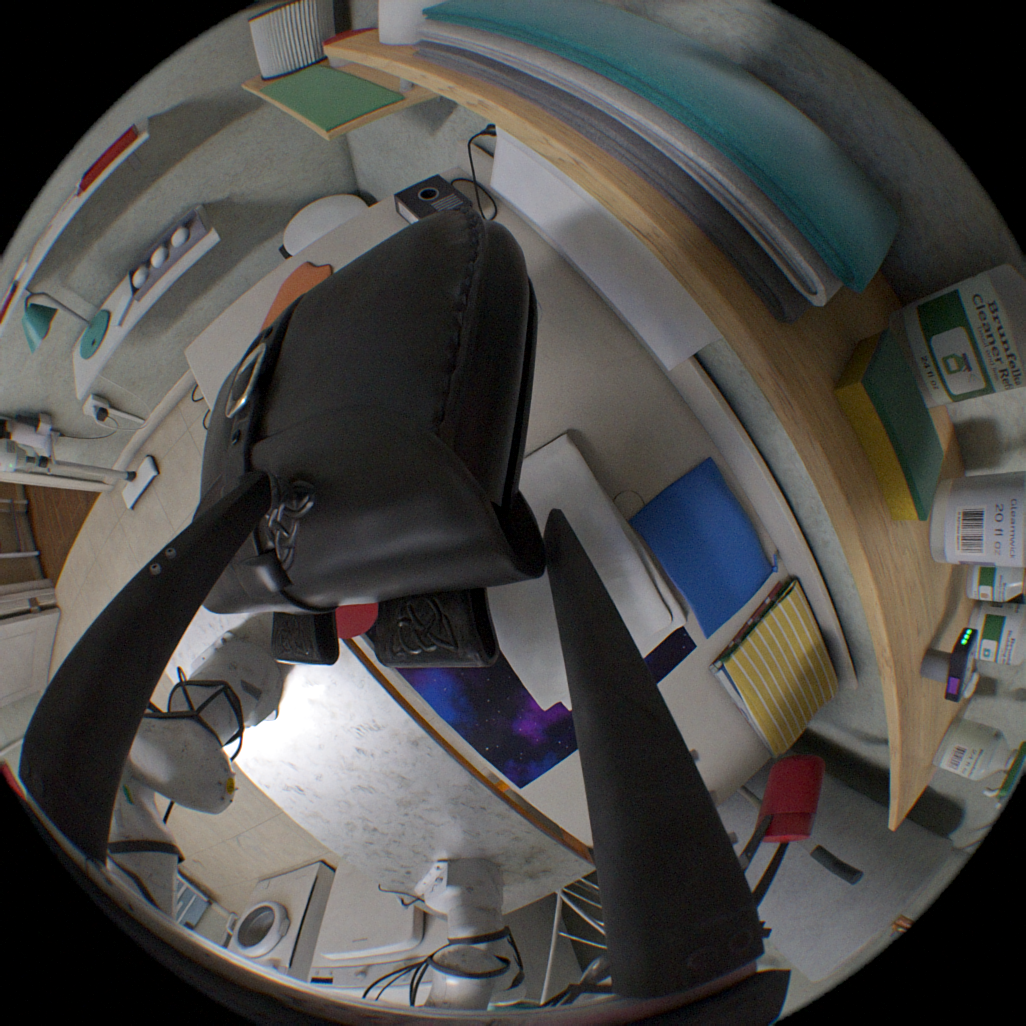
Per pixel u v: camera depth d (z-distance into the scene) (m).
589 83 0.120
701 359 0.537
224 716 0.425
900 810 0.207
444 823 0.653
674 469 0.585
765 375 0.176
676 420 0.588
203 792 0.259
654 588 0.554
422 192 0.500
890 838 0.315
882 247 0.103
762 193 0.123
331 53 0.148
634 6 0.099
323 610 0.147
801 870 0.448
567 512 0.553
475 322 0.110
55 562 1.123
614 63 0.098
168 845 0.190
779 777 0.370
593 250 0.314
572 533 0.113
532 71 0.129
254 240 0.945
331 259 0.525
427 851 0.646
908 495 0.158
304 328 0.134
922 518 0.153
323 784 0.625
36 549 1.078
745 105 0.095
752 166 0.112
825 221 0.104
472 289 0.112
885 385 0.146
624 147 0.153
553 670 0.546
